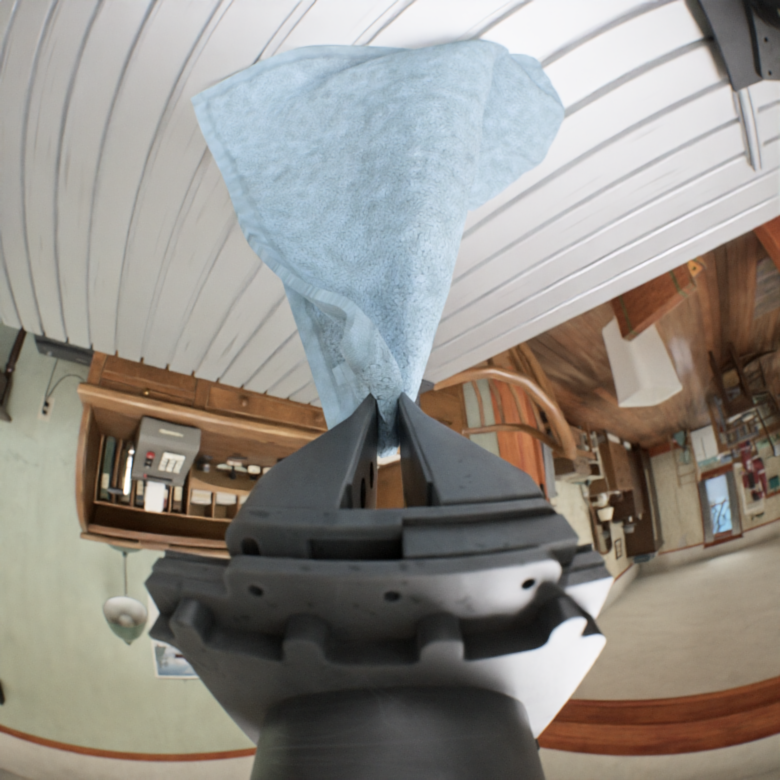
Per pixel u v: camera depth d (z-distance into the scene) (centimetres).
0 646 52.1
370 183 16.3
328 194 17.9
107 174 22.9
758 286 133.7
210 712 105.5
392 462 143.8
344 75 17.4
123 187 25.0
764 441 300.8
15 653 56.7
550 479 299.5
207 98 18.1
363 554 5.9
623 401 171.8
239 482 146.5
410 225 14.7
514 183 30.0
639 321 128.9
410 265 14.7
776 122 11.5
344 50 17.3
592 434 440.4
